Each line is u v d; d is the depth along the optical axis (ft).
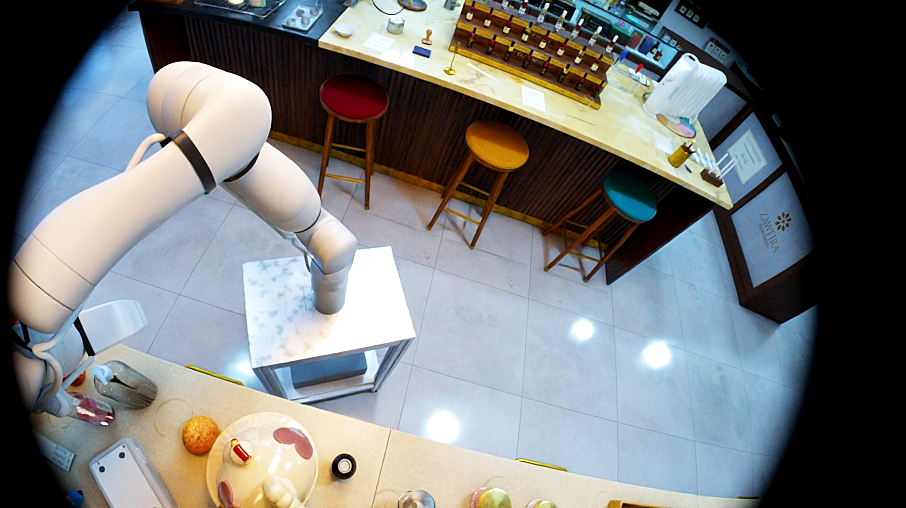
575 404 6.118
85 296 0.869
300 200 1.661
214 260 5.817
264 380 3.253
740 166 9.338
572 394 6.194
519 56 4.944
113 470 1.905
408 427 5.326
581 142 5.912
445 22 5.274
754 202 8.630
